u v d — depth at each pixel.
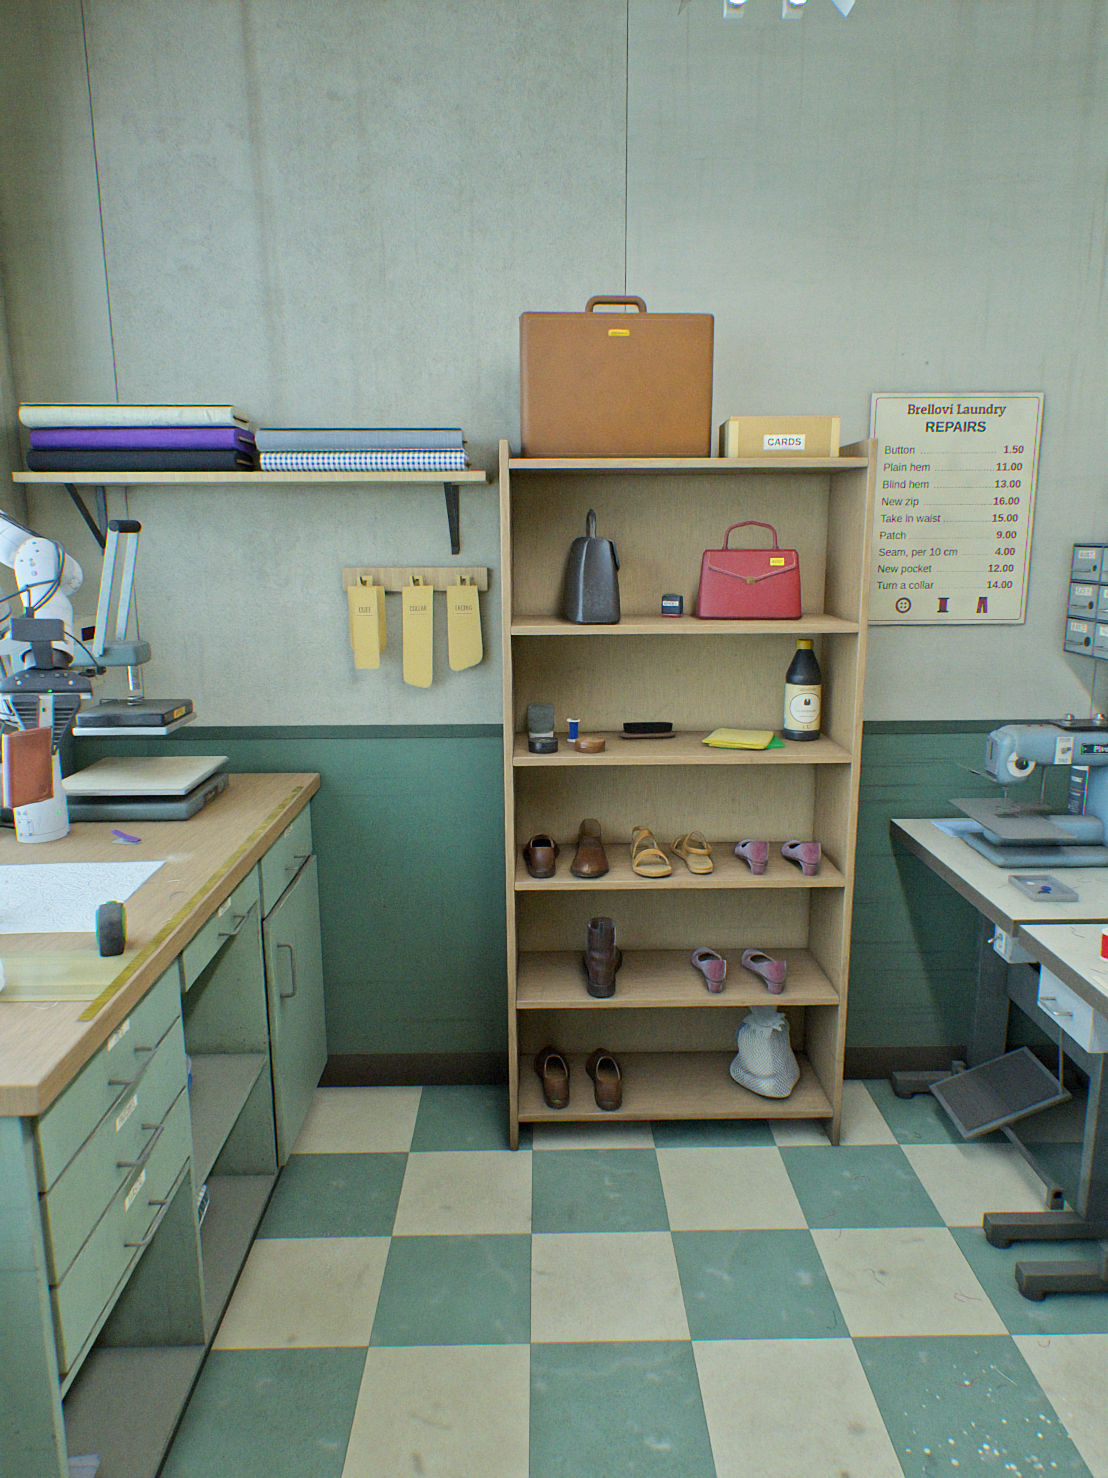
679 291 2.422
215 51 2.301
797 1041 2.802
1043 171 2.386
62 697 1.566
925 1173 2.428
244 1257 2.132
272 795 2.390
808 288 2.426
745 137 2.358
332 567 2.534
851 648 2.336
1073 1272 2.026
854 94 2.345
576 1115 2.504
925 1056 2.830
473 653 2.552
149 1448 1.593
